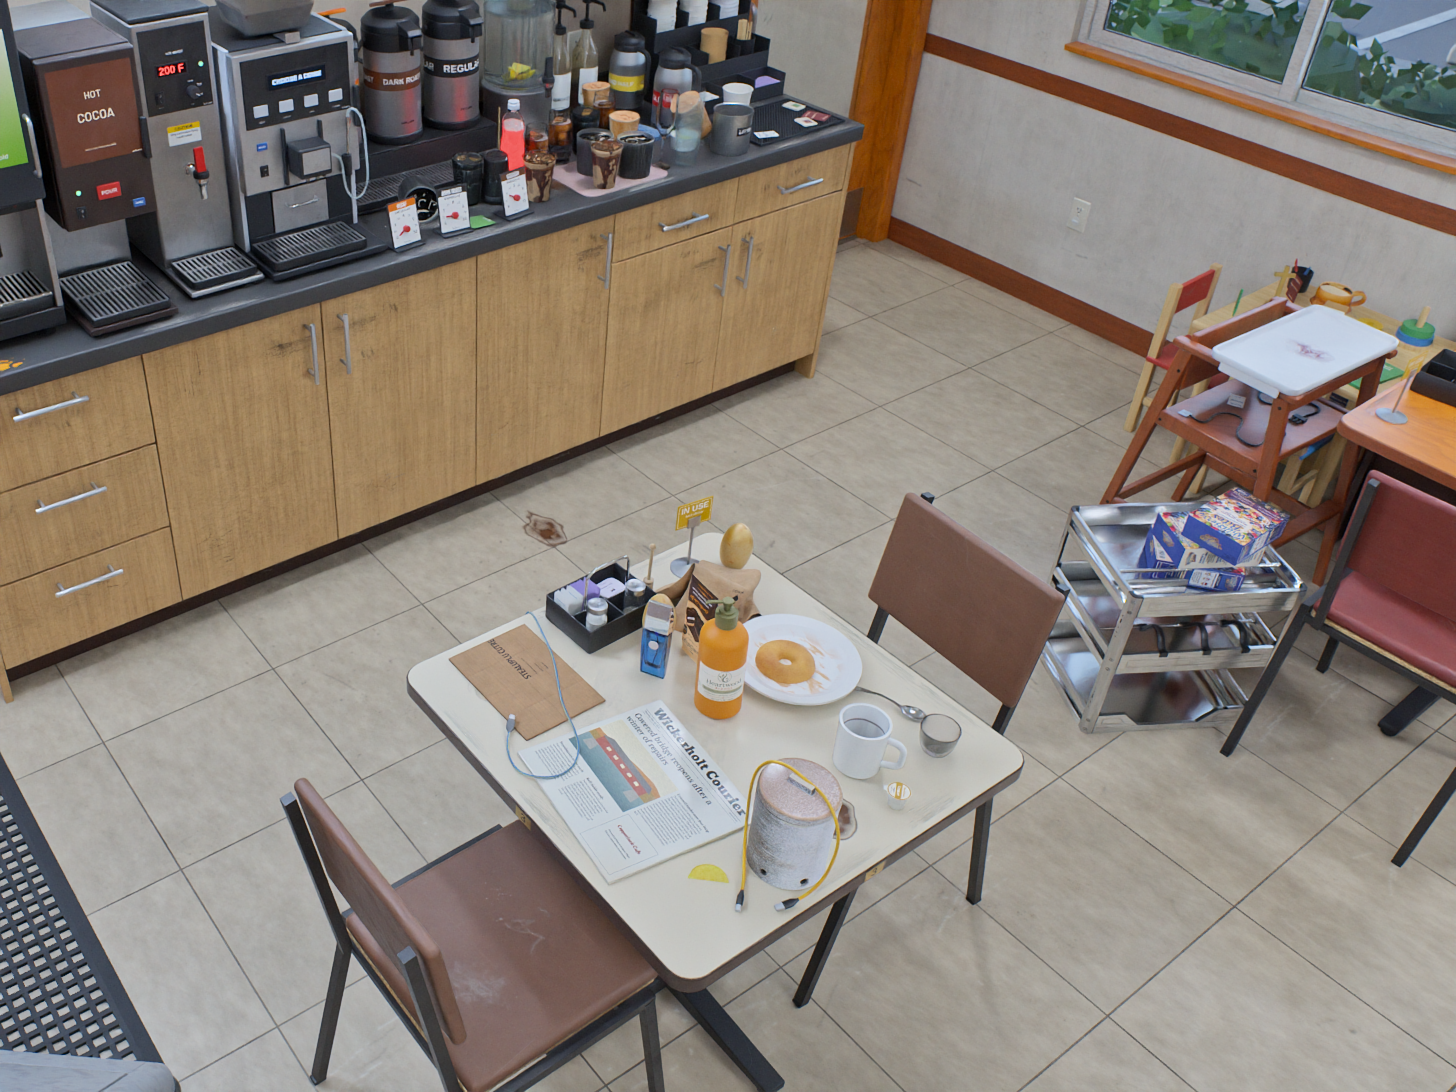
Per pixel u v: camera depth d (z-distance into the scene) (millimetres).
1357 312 3955
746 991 2665
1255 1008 2611
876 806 2089
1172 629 3243
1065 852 2941
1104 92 4515
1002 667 2481
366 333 3402
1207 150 4281
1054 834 2982
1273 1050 2536
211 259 3267
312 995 2663
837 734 2128
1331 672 3398
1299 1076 2492
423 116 3819
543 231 3545
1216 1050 2538
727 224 3980
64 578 3248
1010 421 4383
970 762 2164
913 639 3516
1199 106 4254
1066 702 3311
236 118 3075
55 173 2786
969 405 4465
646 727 2221
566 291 3735
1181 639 3213
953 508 3991
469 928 2254
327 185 3334
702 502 2486
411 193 3457
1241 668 3415
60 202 2828
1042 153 4801
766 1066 2494
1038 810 3040
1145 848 2945
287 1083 2510
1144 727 3233
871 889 2865
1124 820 3012
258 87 3057
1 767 3155
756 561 2591
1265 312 3473
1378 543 2731
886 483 4098
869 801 2098
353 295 3319
